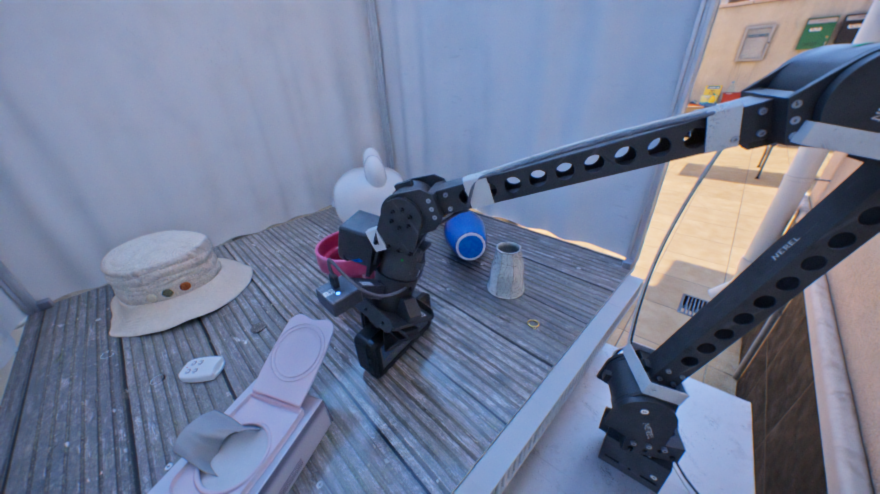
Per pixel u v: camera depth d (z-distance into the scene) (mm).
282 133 961
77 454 416
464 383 473
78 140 675
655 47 565
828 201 291
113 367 543
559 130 745
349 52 1023
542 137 770
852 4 3787
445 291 670
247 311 653
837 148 231
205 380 504
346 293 383
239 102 856
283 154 985
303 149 1017
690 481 482
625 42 592
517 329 562
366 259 438
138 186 769
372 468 380
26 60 598
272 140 953
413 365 508
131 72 695
